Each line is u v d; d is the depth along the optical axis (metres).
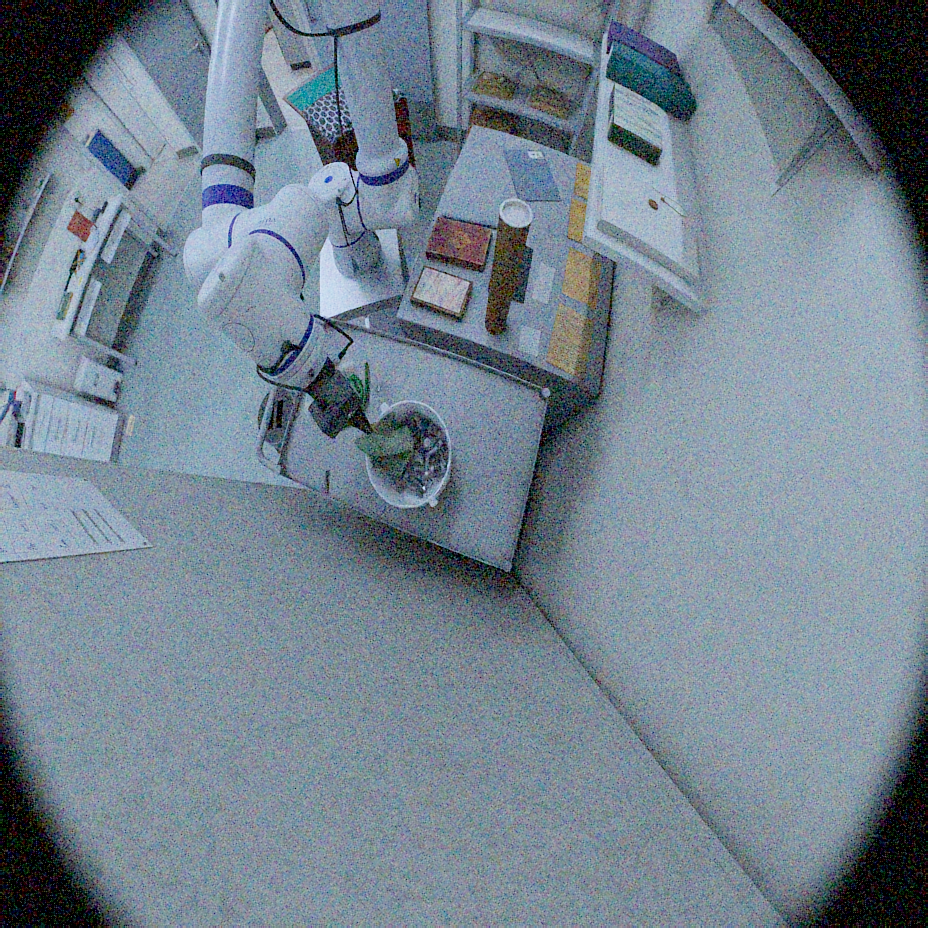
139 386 1.625
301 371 0.324
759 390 0.255
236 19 0.138
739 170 0.266
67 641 0.092
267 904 0.068
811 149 0.121
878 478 0.097
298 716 0.192
